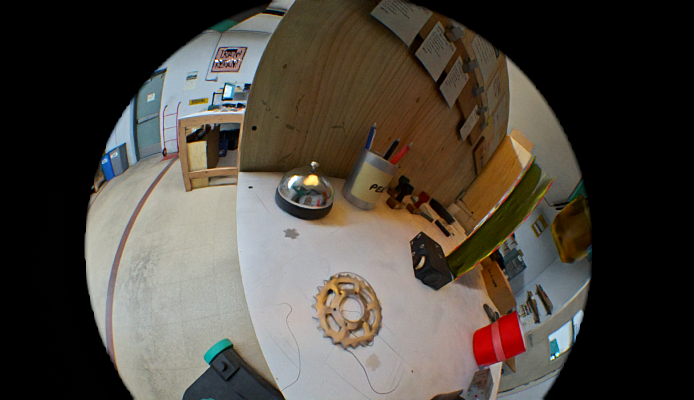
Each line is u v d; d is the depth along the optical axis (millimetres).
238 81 1102
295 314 102
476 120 240
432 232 353
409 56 88
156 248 585
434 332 139
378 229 230
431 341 129
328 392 70
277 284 111
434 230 374
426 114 227
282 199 162
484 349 119
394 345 113
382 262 182
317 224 178
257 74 78
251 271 108
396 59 98
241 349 606
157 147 958
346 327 107
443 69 93
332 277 133
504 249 2060
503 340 94
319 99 150
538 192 70
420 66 107
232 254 956
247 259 112
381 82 144
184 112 881
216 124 1610
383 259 186
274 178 210
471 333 163
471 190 853
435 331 140
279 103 132
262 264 116
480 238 191
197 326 538
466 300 219
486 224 179
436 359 114
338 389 74
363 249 183
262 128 153
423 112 220
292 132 182
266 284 107
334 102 163
